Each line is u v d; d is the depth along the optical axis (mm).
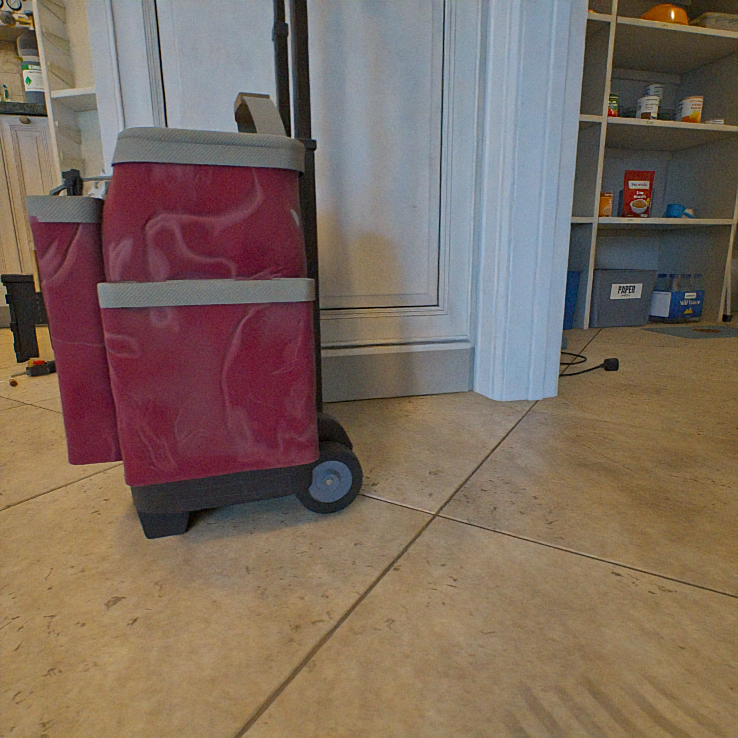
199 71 825
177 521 525
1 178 2013
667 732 305
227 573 464
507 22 878
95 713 321
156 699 331
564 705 324
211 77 831
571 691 335
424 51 909
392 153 934
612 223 1938
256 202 462
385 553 493
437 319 1029
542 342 989
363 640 381
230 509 582
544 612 410
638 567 468
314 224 608
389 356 1017
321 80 876
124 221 435
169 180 438
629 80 2220
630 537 518
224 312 431
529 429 845
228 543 513
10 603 425
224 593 436
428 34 905
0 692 338
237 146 446
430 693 334
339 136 903
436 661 361
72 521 558
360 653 368
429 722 313
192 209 449
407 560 481
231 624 399
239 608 417
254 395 455
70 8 1865
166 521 521
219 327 432
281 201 473
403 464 706
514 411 945
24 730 310
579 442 784
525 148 905
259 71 848
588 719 314
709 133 2000
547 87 891
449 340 1059
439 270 1017
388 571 466
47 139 2021
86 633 390
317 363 646
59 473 685
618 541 510
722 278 2131
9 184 2019
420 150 946
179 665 359
